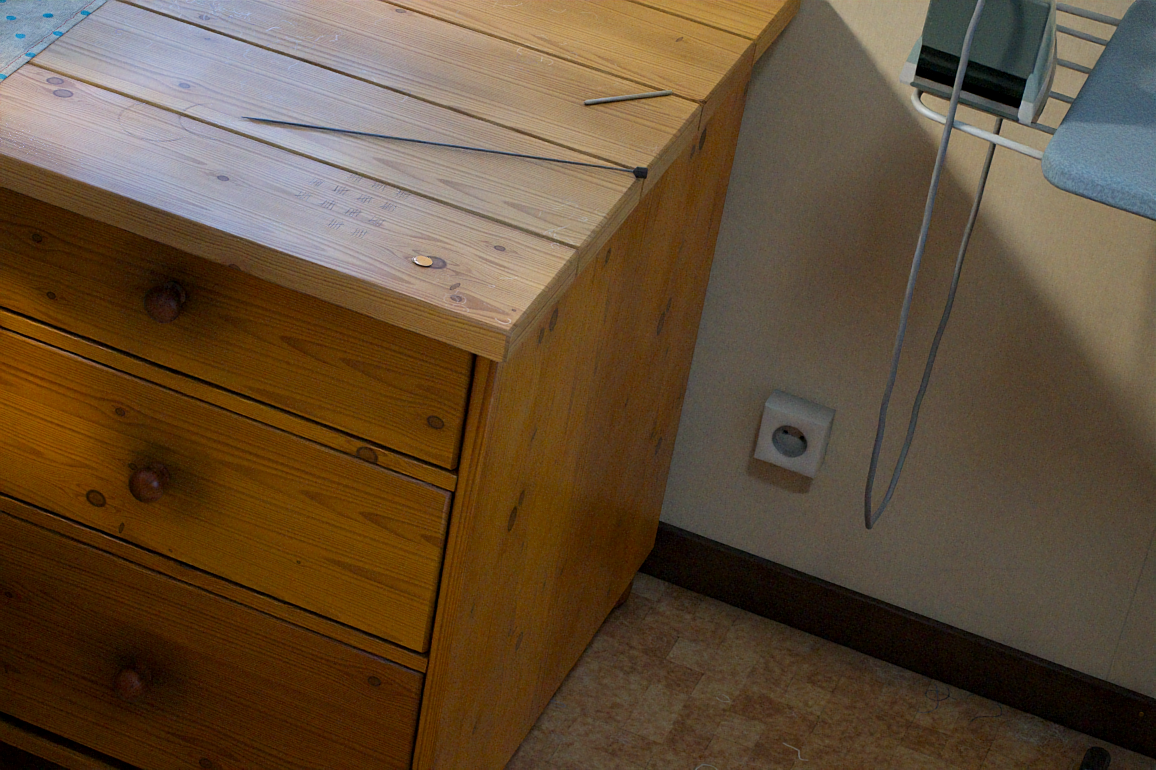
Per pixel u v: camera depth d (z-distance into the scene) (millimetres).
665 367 3103
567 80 2736
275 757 2804
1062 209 3016
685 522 3376
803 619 3363
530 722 3061
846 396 3217
